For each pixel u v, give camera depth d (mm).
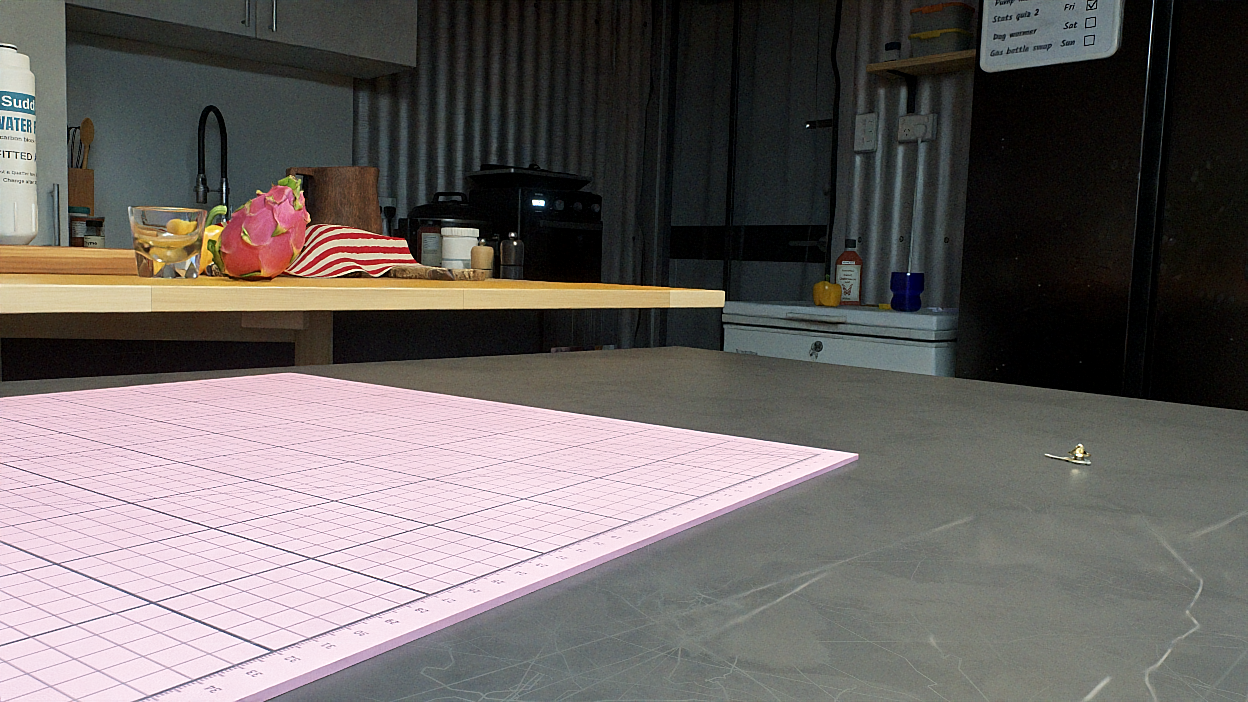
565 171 3865
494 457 453
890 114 3057
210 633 234
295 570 283
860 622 264
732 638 250
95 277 941
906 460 494
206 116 2713
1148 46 1881
